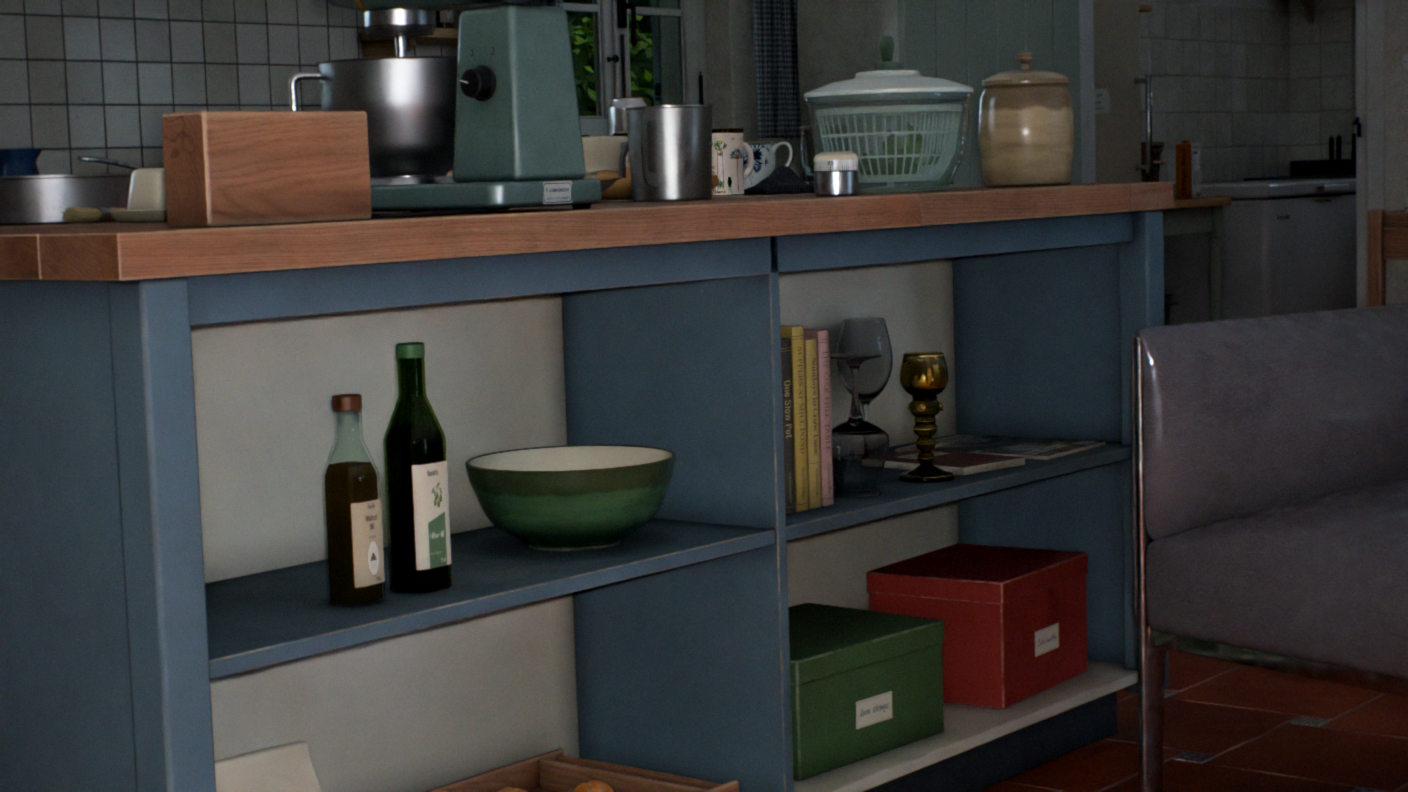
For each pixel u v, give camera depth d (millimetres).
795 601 3661
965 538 4022
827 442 3192
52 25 5331
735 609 3059
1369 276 5908
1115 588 3843
